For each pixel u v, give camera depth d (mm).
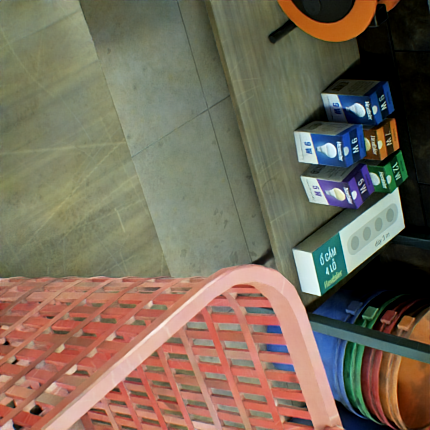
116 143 662
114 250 673
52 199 631
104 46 1883
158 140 2011
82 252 654
